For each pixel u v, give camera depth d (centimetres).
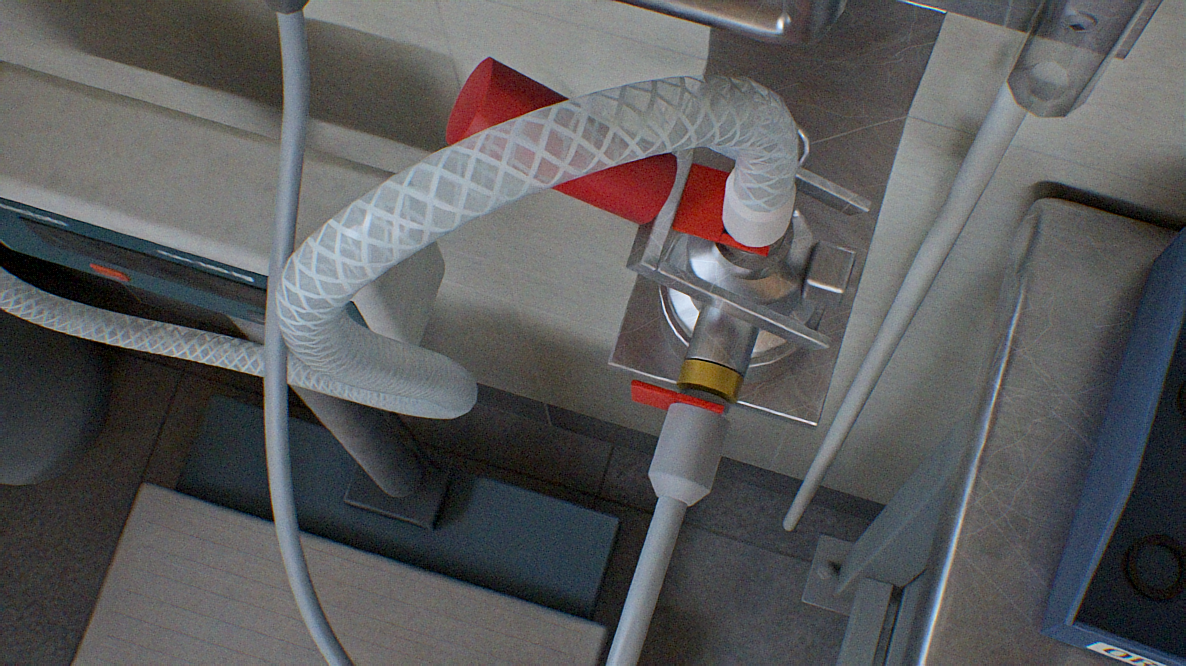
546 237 101.2
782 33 50.4
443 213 103.0
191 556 146.6
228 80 91.4
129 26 88.0
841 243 64.9
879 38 60.8
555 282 110.1
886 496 142.2
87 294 162.6
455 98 83.5
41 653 153.9
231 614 145.2
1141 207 70.8
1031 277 69.6
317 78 86.8
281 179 66.4
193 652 144.5
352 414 117.7
